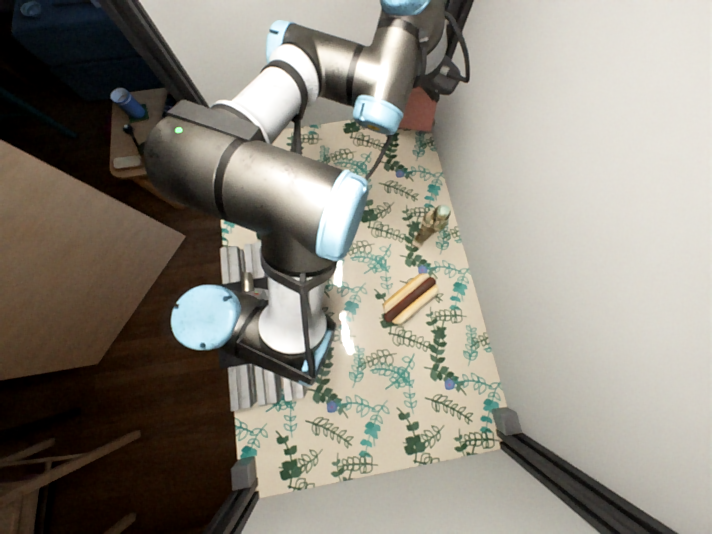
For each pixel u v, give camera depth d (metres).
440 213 0.445
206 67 0.499
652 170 0.235
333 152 0.670
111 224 1.077
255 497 0.488
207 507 1.209
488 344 0.570
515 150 0.398
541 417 0.442
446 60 0.375
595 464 0.349
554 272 0.364
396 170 0.660
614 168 0.266
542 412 0.438
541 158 0.353
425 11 0.258
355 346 0.567
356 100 0.303
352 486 0.491
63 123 1.647
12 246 0.827
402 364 0.560
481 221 0.523
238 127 0.192
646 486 0.287
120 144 1.162
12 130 1.633
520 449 0.454
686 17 0.199
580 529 0.326
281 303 0.259
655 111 0.226
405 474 0.499
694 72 0.199
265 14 0.433
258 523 0.437
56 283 0.991
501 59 0.395
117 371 1.333
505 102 0.402
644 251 0.252
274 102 0.243
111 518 1.198
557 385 0.394
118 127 1.181
